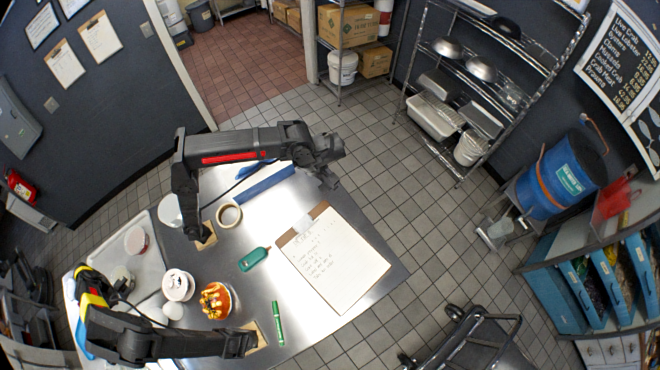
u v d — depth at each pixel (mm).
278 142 408
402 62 2100
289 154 437
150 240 663
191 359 489
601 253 684
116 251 626
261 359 517
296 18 2566
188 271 628
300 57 2669
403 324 1295
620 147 665
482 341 798
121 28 825
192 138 357
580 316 896
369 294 622
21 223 1289
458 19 1310
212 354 365
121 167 1547
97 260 594
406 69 2112
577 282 878
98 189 1468
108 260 603
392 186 1788
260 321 573
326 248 683
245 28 3233
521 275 1408
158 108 1468
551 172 984
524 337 1157
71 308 461
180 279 548
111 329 202
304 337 557
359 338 1256
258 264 652
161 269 618
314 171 547
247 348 471
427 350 1199
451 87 1516
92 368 358
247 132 399
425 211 1688
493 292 1364
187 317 555
